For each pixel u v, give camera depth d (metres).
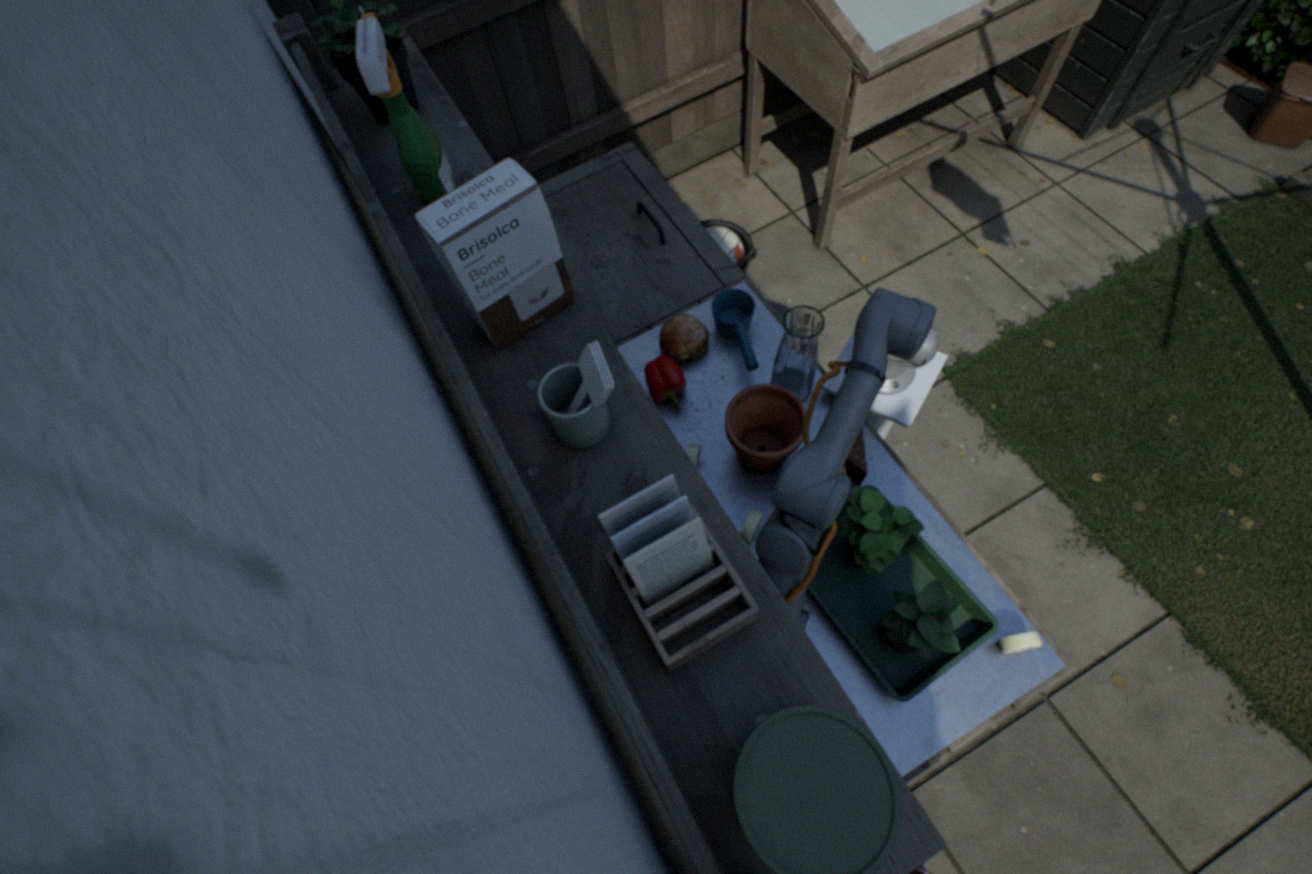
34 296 0.134
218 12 0.626
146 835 0.094
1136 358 2.103
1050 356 2.135
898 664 0.965
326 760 0.147
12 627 0.091
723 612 0.624
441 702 0.233
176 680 0.116
